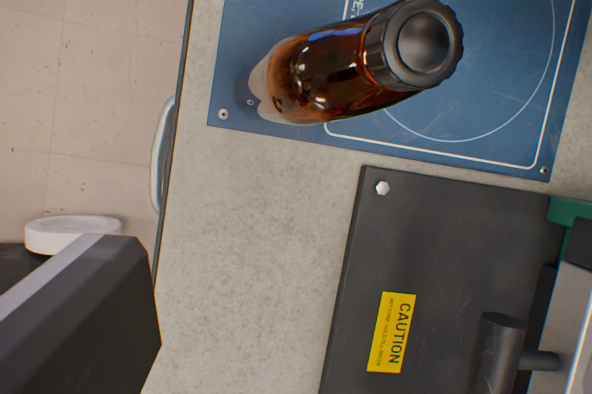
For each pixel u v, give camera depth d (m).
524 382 0.446
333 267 0.415
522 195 0.428
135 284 0.065
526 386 0.443
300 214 0.401
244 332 0.409
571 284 0.253
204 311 0.399
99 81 1.181
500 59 0.412
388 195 0.402
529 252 0.439
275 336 0.415
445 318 0.433
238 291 0.402
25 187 1.188
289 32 0.373
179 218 0.382
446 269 0.425
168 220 0.380
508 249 0.434
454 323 0.436
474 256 0.428
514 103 0.422
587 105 0.440
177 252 0.386
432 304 0.428
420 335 0.431
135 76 1.196
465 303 0.435
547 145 0.436
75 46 1.158
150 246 1.274
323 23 0.377
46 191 1.199
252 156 0.385
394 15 0.171
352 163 0.403
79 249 0.064
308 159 0.395
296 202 0.399
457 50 0.178
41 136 1.176
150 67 1.200
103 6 1.155
